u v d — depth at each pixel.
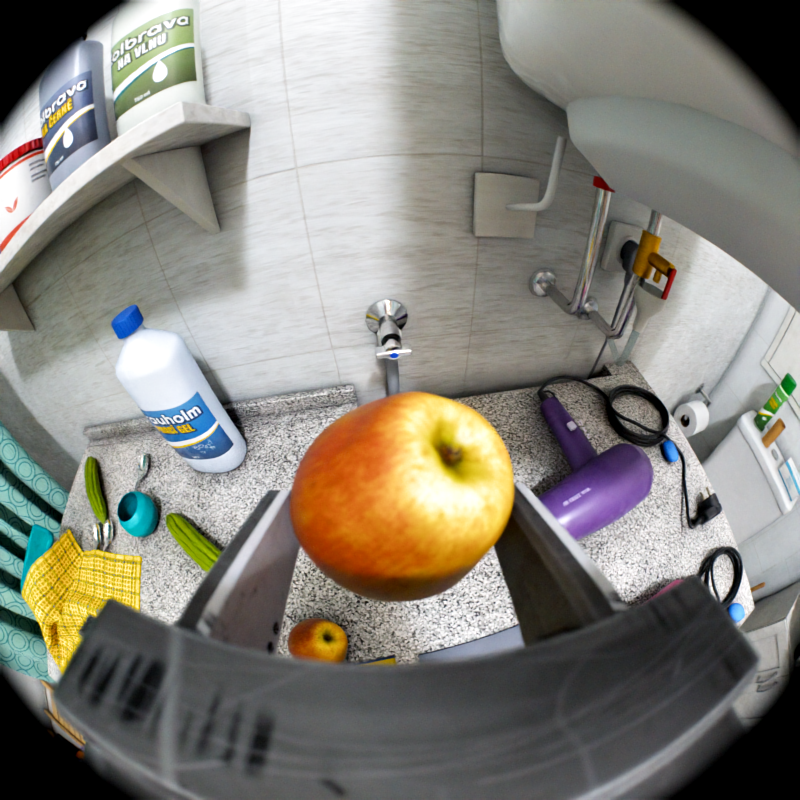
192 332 0.360
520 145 0.243
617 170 0.107
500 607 0.274
